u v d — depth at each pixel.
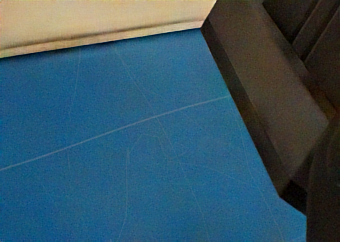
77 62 0.177
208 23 0.091
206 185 0.187
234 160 0.189
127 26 0.181
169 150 0.184
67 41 0.178
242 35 0.082
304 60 0.078
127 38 0.182
